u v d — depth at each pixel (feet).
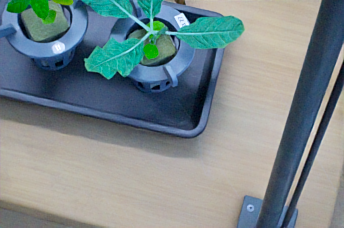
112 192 2.670
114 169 2.695
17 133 2.733
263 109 2.767
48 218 2.699
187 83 2.781
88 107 2.749
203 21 2.571
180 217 2.645
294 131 1.926
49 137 2.729
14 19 2.646
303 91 1.768
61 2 2.541
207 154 2.714
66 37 2.627
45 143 2.722
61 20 2.659
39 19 2.660
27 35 2.771
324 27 1.545
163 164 2.702
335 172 2.698
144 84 2.735
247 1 2.898
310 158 2.055
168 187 2.677
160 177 2.688
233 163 2.705
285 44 2.846
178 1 2.887
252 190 2.676
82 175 2.688
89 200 2.661
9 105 2.764
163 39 2.640
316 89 1.739
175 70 2.593
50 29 2.649
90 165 2.699
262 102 2.775
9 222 4.540
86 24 2.643
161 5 2.667
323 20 1.534
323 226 2.639
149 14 2.578
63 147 2.718
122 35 2.631
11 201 2.661
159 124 2.663
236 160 2.709
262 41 2.849
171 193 2.671
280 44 2.845
